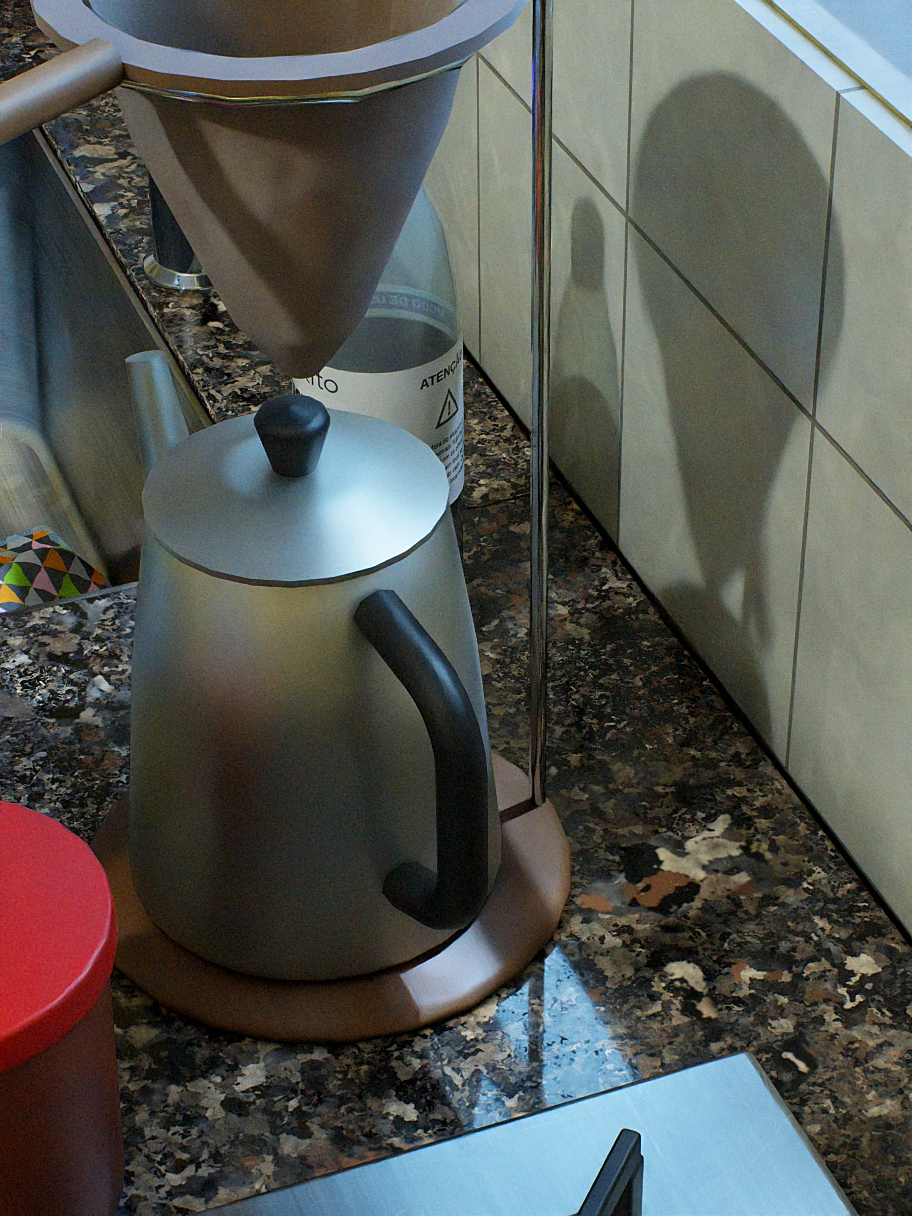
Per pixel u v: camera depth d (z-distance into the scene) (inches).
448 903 33.25
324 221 30.08
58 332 57.00
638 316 40.75
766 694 39.42
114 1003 35.81
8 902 30.78
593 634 42.02
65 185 54.00
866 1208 32.91
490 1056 34.98
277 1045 35.18
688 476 40.33
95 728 40.35
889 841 36.59
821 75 33.46
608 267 41.44
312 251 30.47
